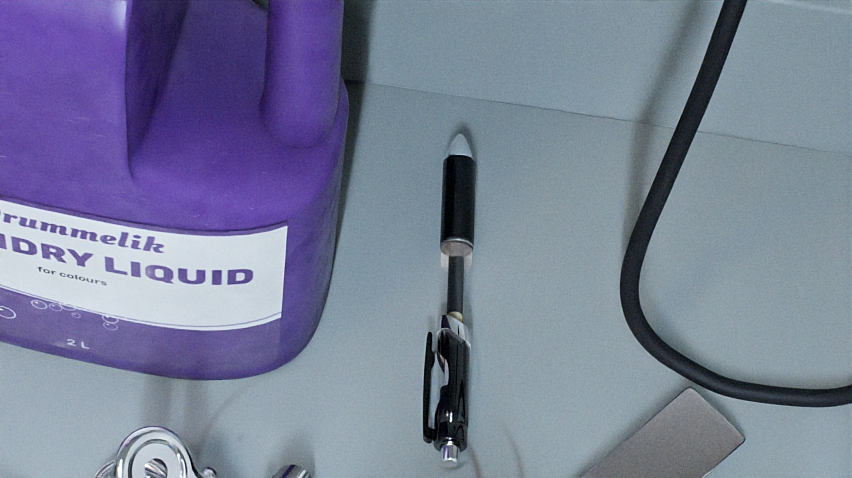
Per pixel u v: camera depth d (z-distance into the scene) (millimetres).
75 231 723
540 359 823
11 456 784
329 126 719
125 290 750
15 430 789
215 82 717
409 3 836
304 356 816
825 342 838
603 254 850
